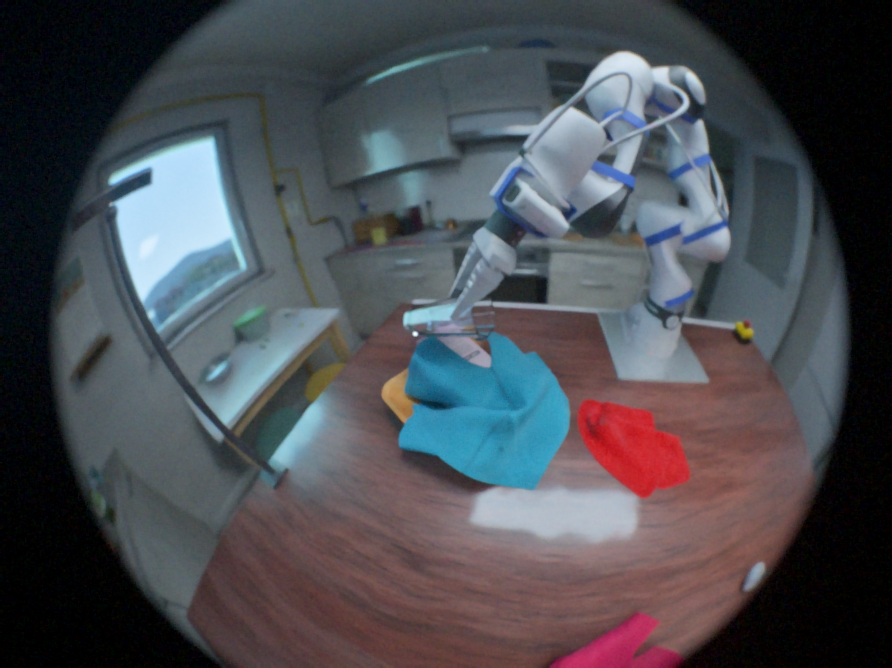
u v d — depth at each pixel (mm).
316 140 1358
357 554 261
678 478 252
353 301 1958
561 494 312
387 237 1838
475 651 121
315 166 1442
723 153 922
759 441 188
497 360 417
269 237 1232
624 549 201
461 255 1442
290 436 466
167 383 636
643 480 279
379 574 234
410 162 1389
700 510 182
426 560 255
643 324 507
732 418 278
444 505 331
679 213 323
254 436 1179
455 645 132
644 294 1184
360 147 1381
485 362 417
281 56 563
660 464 287
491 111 1074
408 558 259
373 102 1140
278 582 187
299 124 1147
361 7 376
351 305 1994
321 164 1492
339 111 1208
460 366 408
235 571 171
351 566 242
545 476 345
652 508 235
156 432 516
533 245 1247
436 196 1789
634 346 545
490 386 384
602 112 234
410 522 310
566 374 528
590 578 183
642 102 183
